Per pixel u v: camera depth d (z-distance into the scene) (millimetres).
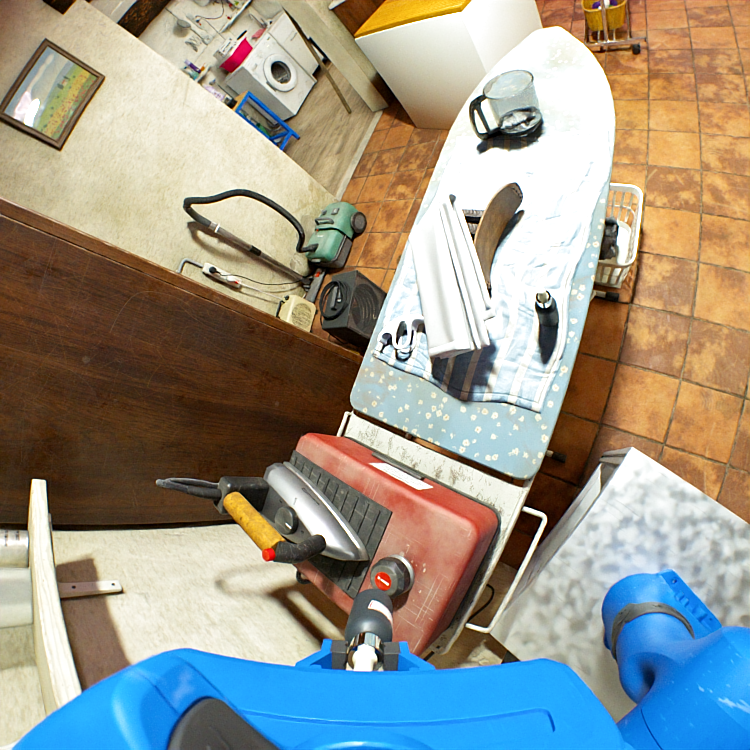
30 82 717
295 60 2915
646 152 1103
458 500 437
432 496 417
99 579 428
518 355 487
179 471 662
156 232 1379
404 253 662
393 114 2184
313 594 657
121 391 530
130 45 937
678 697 159
